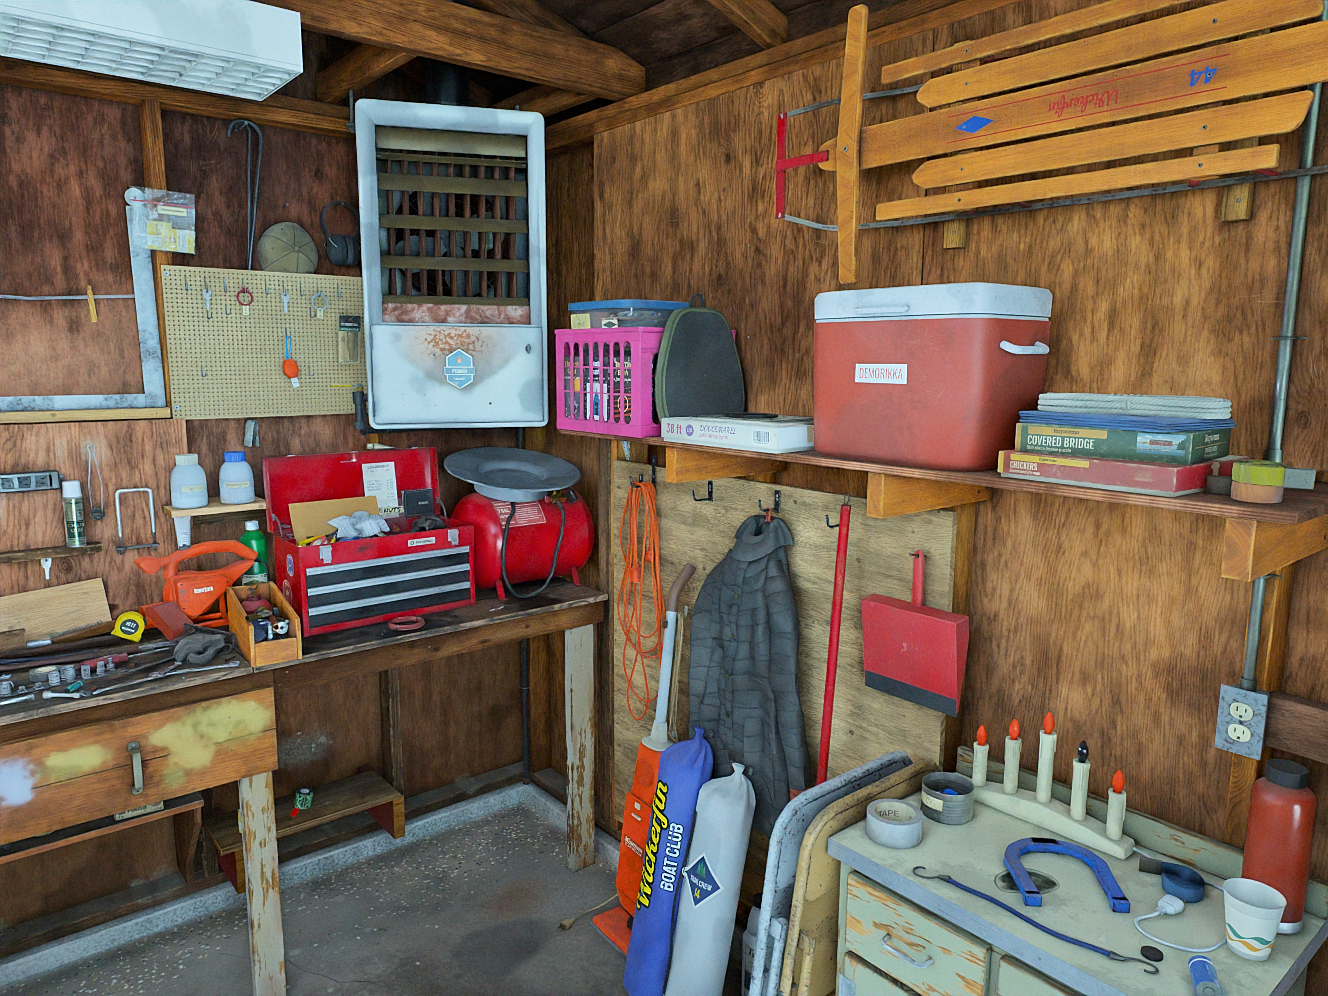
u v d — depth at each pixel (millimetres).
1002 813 1808
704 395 2273
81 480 2440
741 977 2496
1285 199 1426
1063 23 1492
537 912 2781
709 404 2285
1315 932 1438
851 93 1809
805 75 2136
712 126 2390
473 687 3418
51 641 2311
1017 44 1555
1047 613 1901
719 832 2173
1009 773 1806
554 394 3276
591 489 3152
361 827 3098
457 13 2317
